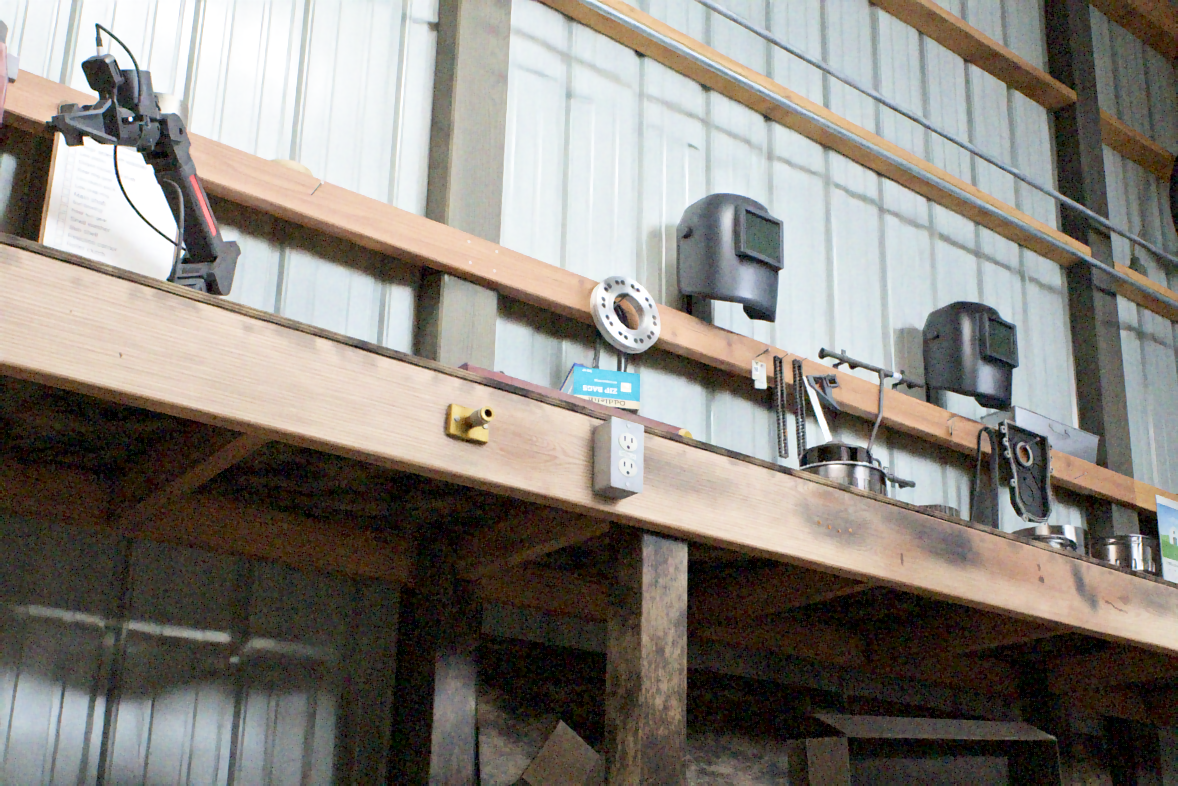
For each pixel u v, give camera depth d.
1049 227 4.524
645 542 2.090
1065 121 4.852
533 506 2.406
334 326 2.839
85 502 2.262
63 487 2.245
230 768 2.512
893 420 3.725
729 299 3.249
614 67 3.537
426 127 3.107
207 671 2.510
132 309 1.614
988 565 2.558
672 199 3.562
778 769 3.286
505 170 3.225
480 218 3.017
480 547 2.521
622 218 3.433
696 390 3.464
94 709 2.387
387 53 3.081
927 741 2.890
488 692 2.840
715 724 3.213
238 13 2.859
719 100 3.767
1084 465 4.271
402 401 1.823
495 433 1.908
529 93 3.327
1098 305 4.613
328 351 1.768
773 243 3.345
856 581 2.611
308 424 1.727
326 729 2.632
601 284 3.063
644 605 2.061
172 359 1.632
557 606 2.823
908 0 4.324
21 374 1.538
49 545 2.382
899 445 3.933
